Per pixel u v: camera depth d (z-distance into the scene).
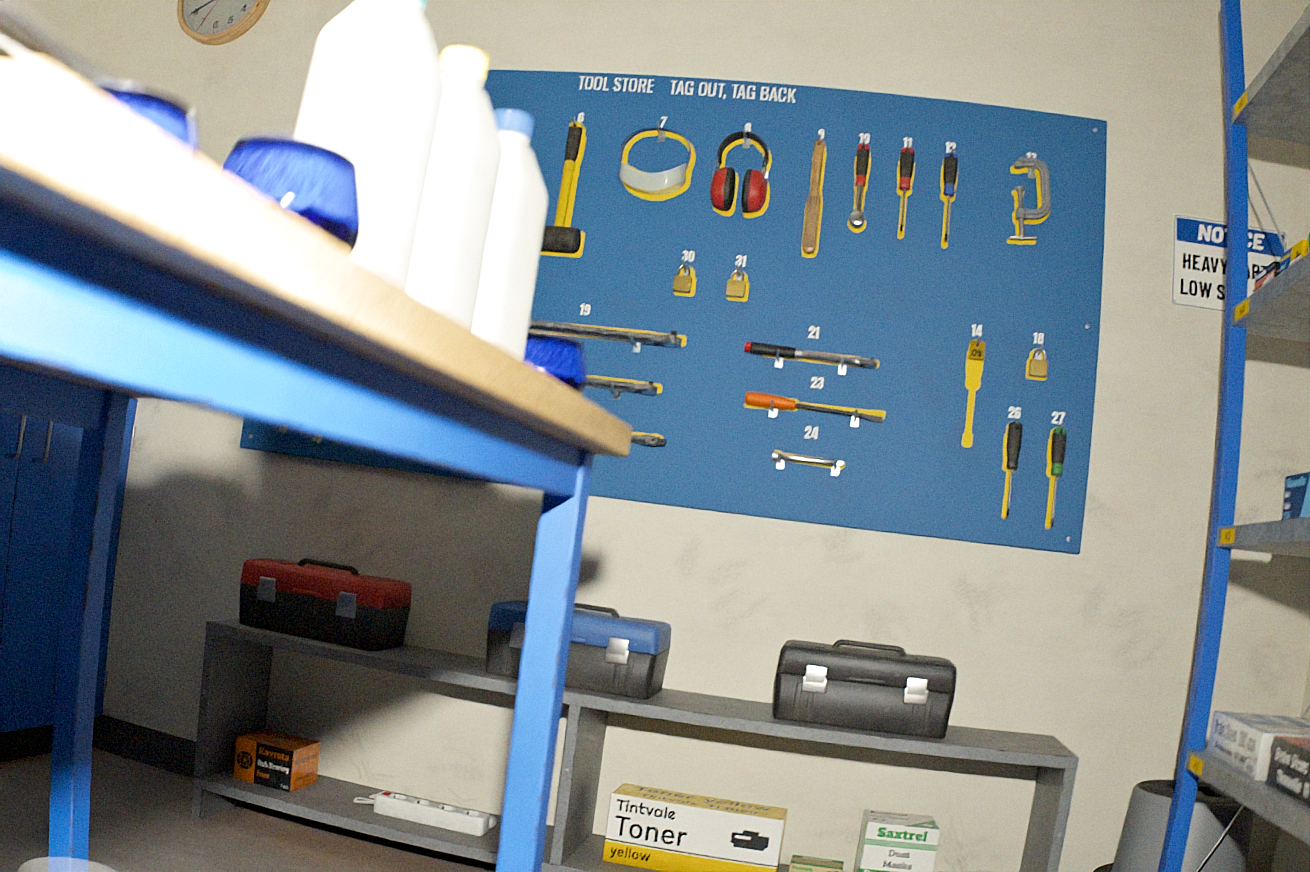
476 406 0.837
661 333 2.568
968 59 2.534
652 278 2.585
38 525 2.427
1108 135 2.460
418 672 2.288
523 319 0.992
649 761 2.489
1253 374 2.348
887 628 2.434
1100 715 2.332
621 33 2.683
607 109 2.648
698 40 2.648
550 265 2.629
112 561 2.746
